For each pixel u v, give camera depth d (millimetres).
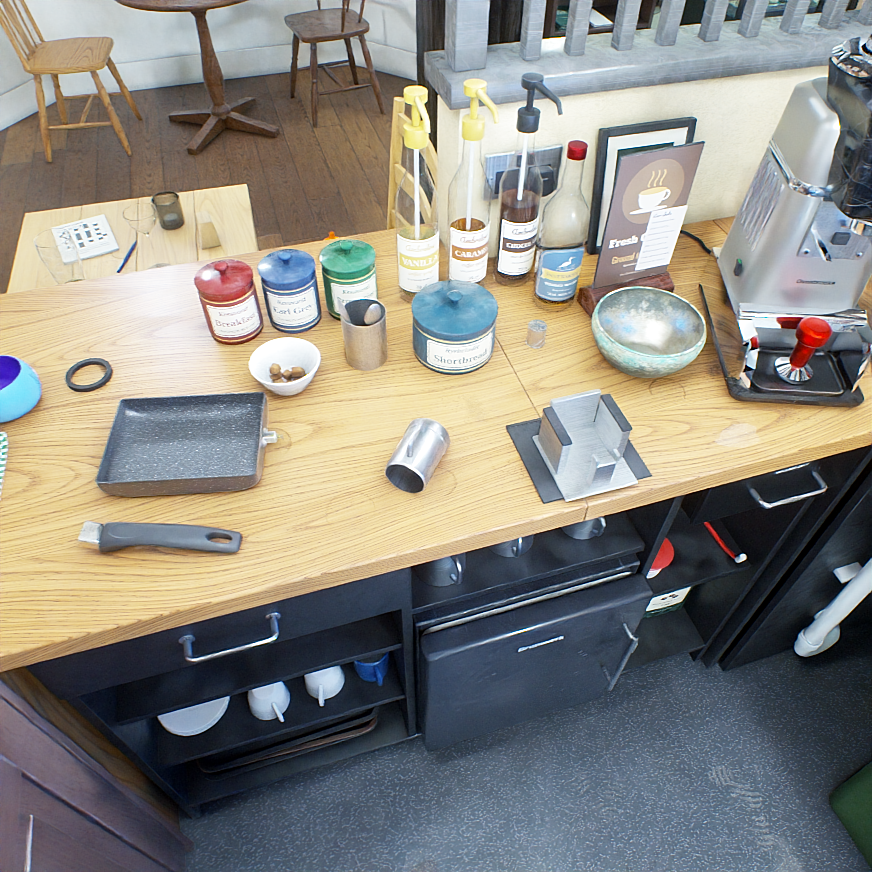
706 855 1558
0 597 868
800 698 1795
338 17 3768
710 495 1085
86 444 1035
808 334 1031
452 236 1192
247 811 1611
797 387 1091
